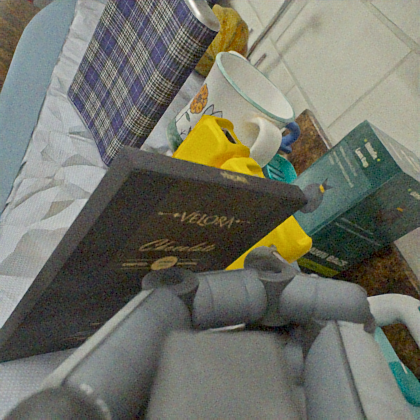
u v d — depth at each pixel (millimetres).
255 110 309
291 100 932
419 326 406
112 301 156
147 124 258
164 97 244
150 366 82
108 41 271
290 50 996
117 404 71
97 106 290
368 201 471
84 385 70
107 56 275
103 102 284
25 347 163
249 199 123
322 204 518
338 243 532
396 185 453
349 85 792
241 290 110
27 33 347
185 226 123
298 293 111
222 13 484
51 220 229
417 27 705
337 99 808
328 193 517
